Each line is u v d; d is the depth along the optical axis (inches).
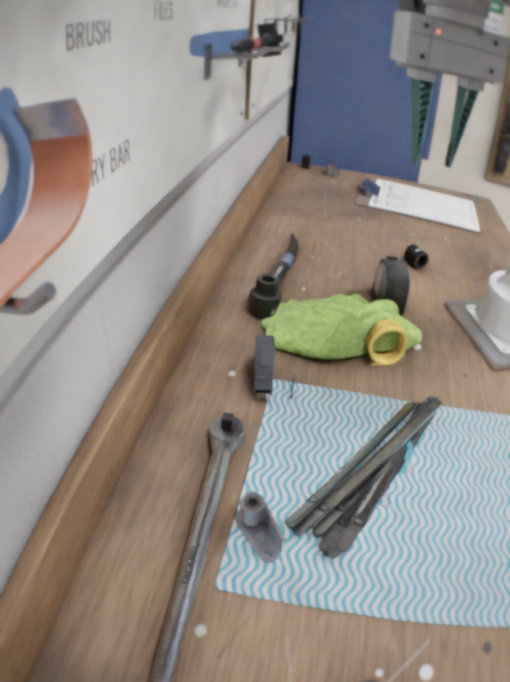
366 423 23.18
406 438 20.95
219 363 26.06
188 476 20.28
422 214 43.95
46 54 9.36
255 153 39.95
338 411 23.73
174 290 25.66
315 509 18.93
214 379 25.08
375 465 20.15
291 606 15.94
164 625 14.31
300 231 39.19
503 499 19.71
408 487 20.28
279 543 17.15
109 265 17.57
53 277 12.49
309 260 35.41
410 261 35.66
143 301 21.70
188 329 26.99
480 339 28.57
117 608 15.29
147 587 16.11
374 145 53.66
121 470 19.91
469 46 17.09
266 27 25.82
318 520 18.44
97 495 17.62
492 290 27.88
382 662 14.18
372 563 17.37
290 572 17.00
